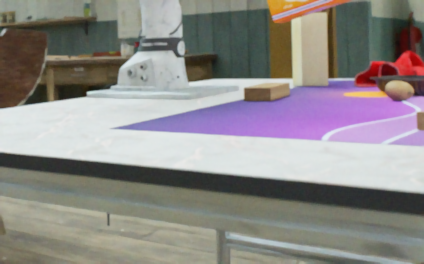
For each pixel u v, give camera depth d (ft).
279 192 1.889
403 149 2.300
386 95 4.541
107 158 2.349
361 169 1.970
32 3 19.462
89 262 8.936
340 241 1.816
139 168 2.195
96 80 15.668
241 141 2.641
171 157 2.318
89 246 9.694
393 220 1.727
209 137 2.793
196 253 9.156
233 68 15.371
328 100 4.322
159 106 4.391
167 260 8.901
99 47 17.903
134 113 3.973
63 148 2.635
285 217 1.944
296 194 1.858
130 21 17.205
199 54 15.264
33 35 10.062
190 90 5.212
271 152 2.343
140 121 3.518
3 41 9.498
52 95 16.587
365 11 13.439
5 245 9.882
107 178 2.283
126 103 4.742
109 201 2.320
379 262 6.487
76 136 2.994
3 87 9.477
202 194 2.084
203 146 2.546
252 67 15.066
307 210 1.872
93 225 10.832
